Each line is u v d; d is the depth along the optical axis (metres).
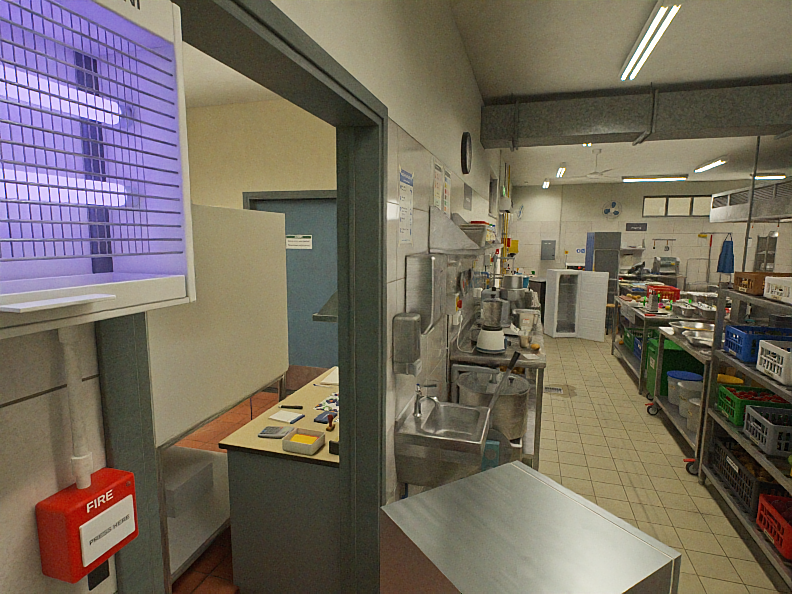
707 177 9.687
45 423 0.499
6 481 0.463
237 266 2.274
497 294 4.241
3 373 0.456
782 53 3.205
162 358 1.805
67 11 0.383
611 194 10.899
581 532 1.302
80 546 0.492
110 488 0.525
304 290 4.678
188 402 1.965
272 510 1.985
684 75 3.651
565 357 6.355
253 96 4.290
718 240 10.397
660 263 10.412
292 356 4.825
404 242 1.882
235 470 2.016
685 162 7.807
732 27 2.817
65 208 0.502
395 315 1.810
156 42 0.482
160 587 0.667
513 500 1.458
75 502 0.492
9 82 0.343
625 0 2.508
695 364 4.230
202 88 4.068
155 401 1.779
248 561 2.063
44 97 0.424
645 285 8.292
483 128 4.286
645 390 5.000
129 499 0.545
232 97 4.327
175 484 2.345
